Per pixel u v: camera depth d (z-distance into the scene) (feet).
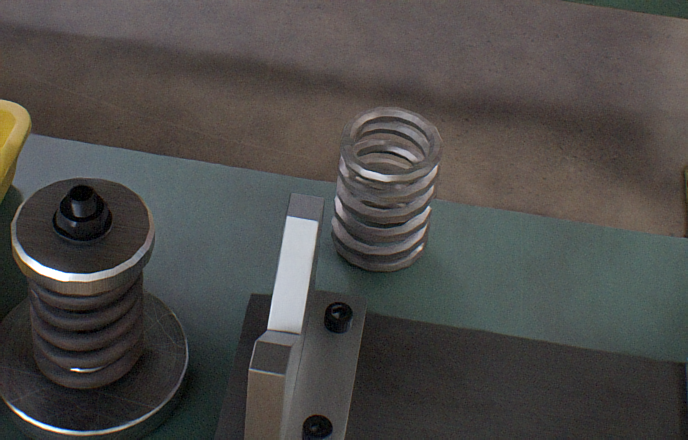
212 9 3.744
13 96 3.440
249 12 3.742
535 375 2.137
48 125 3.368
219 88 3.503
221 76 3.538
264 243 2.384
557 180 3.315
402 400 2.090
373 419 2.061
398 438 2.037
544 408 2.090
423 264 2.366
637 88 3.587
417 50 3.658
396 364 2.141
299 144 3.364
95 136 3.348
